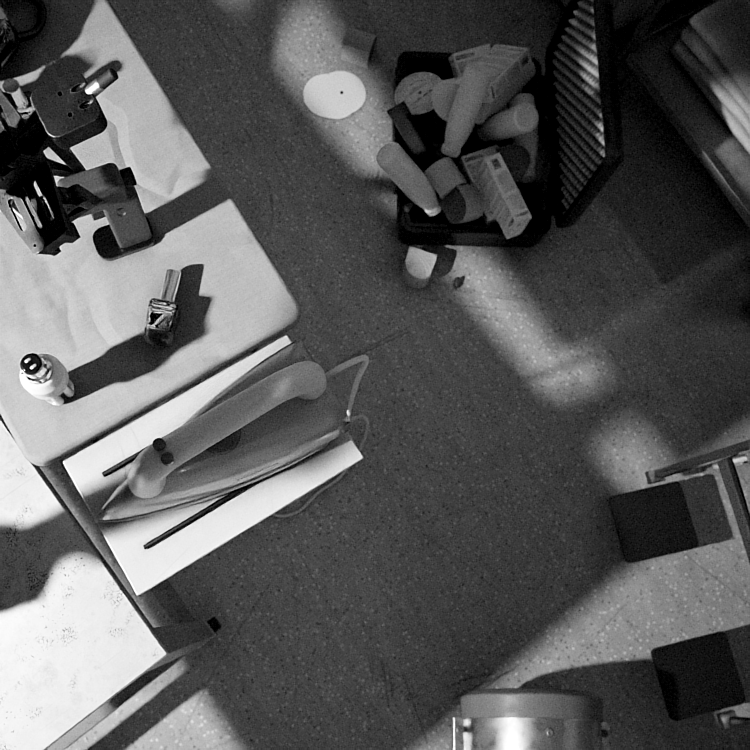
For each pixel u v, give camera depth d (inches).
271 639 70.34
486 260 79.68
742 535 65.00
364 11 84.57
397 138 77.87
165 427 40.28
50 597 39.69
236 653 69.85
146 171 42.46
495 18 85.72
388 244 79.18
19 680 38.76
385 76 83.13
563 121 76.29
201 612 70.34
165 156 42.73
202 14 82.91
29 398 39.40
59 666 39.05
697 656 69.17
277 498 39.97
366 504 73.54
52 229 31.76
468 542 73.57
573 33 73.39
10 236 41.09
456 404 76.27
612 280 80.34
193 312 41.02
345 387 75.73
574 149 72.80
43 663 39.02
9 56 41.49
